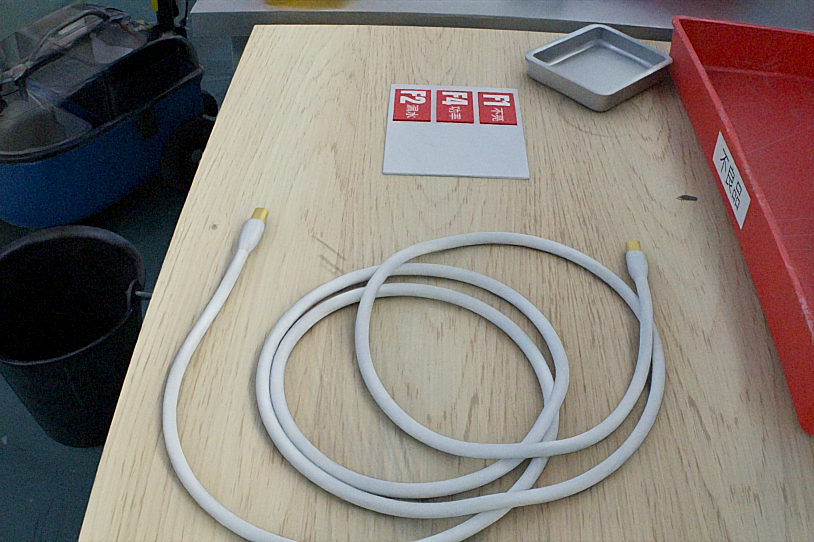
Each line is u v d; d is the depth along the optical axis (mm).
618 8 804
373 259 524
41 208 1603
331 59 711
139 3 2620
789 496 394
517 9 791
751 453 415
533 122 641
